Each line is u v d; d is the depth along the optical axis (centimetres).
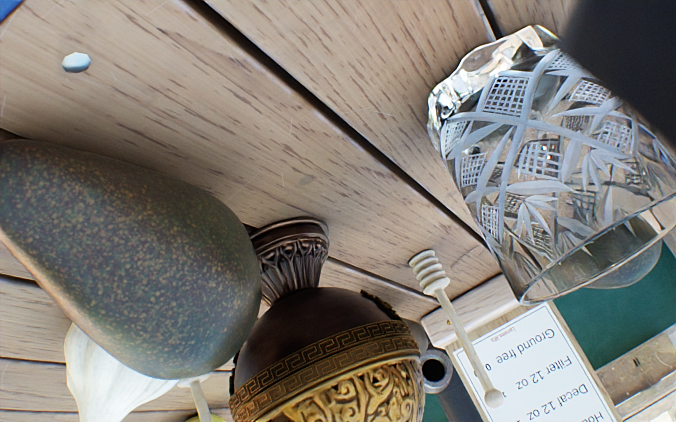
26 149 17.1
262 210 28.5
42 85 17.3
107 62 17.6
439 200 36.5
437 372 66.8
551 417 53.2
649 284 232.2
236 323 20.7
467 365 56.9
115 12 16.3
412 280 47.4
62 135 19.3
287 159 25.8
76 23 16.1
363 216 33.8
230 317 20.3
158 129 20.9
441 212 38.3
